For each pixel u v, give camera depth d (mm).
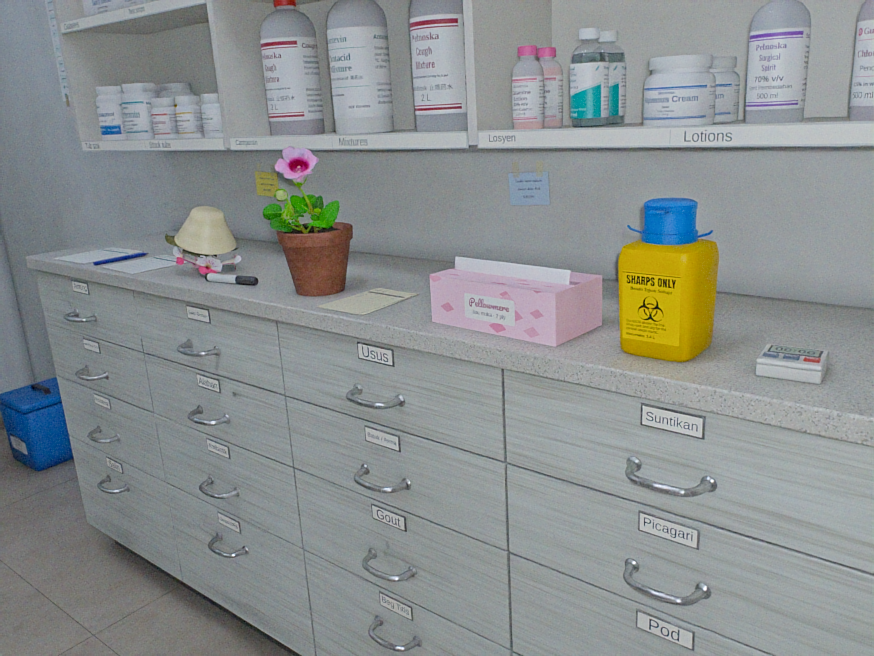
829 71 1081
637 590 962
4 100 2804
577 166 1380
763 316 1115
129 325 1740
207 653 1800
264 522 1580
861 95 881
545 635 1146
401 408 1223
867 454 786
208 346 1547
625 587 1027
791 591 877
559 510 1067
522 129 1177
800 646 887
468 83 1197
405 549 1307
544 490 1075
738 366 922
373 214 1740
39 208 2845
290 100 1536
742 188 1205
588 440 1005
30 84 2643
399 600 1354
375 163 1696
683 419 907
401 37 1551
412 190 1647
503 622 1197
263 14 1644
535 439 1062
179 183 2211
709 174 1233
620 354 988
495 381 1082
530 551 1122
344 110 1428
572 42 1318
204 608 1965
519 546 1134
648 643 1026
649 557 990
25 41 2588
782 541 869
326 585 1491
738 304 1184
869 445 770
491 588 1195
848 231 1124
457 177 1560
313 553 1493
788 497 851
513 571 1155
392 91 1602
